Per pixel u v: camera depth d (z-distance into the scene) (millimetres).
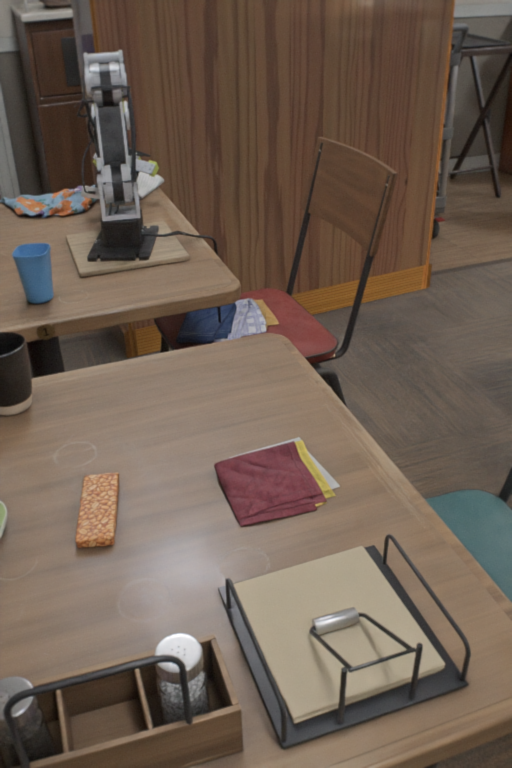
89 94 1480
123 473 959
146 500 913
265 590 767
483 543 1215
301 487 907
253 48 2342
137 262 1516
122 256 1522
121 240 1555
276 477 923
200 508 898
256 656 708
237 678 695
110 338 2850
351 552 809
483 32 4093
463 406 2393
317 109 2537
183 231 1690
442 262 3373
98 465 975
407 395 2457
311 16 2366
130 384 1142
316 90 2500
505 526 1257
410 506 890
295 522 873
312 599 754
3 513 871
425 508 887
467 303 3016
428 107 2711
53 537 862
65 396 1118
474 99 4285
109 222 1534
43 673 704
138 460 981
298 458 953
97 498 896
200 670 604
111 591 790
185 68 2287
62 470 968
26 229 1737
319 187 1960
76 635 742
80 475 958
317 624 709
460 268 3305
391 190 1672
